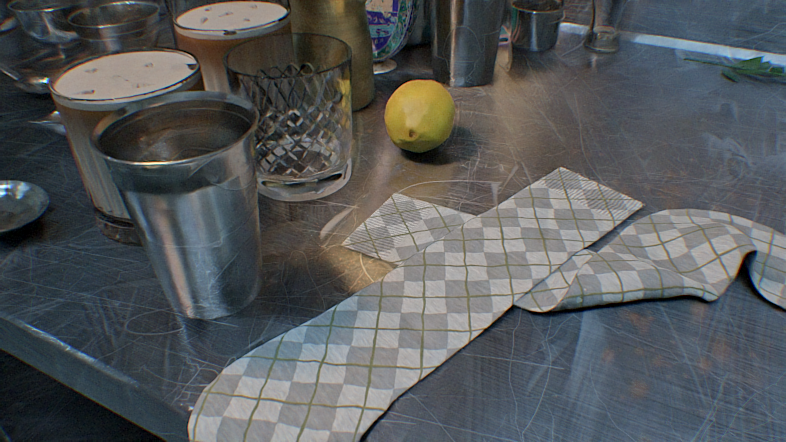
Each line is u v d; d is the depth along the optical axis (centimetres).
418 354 30.4
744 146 48.4
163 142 32.4
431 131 44.4
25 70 63.6
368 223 39.7
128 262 36.9
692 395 28.4
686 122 52.0
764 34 63.2
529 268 35.3
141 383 29.2
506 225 38.8
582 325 32.2
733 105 54.9
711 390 28.6
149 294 34.5
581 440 26.5
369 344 30.9
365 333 31.6
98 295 34.4
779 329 31.8
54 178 45.2
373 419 27.1
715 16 64.5
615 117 52.9
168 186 26.8
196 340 31.5
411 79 60.2
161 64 37.4
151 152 32.2
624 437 26.5
